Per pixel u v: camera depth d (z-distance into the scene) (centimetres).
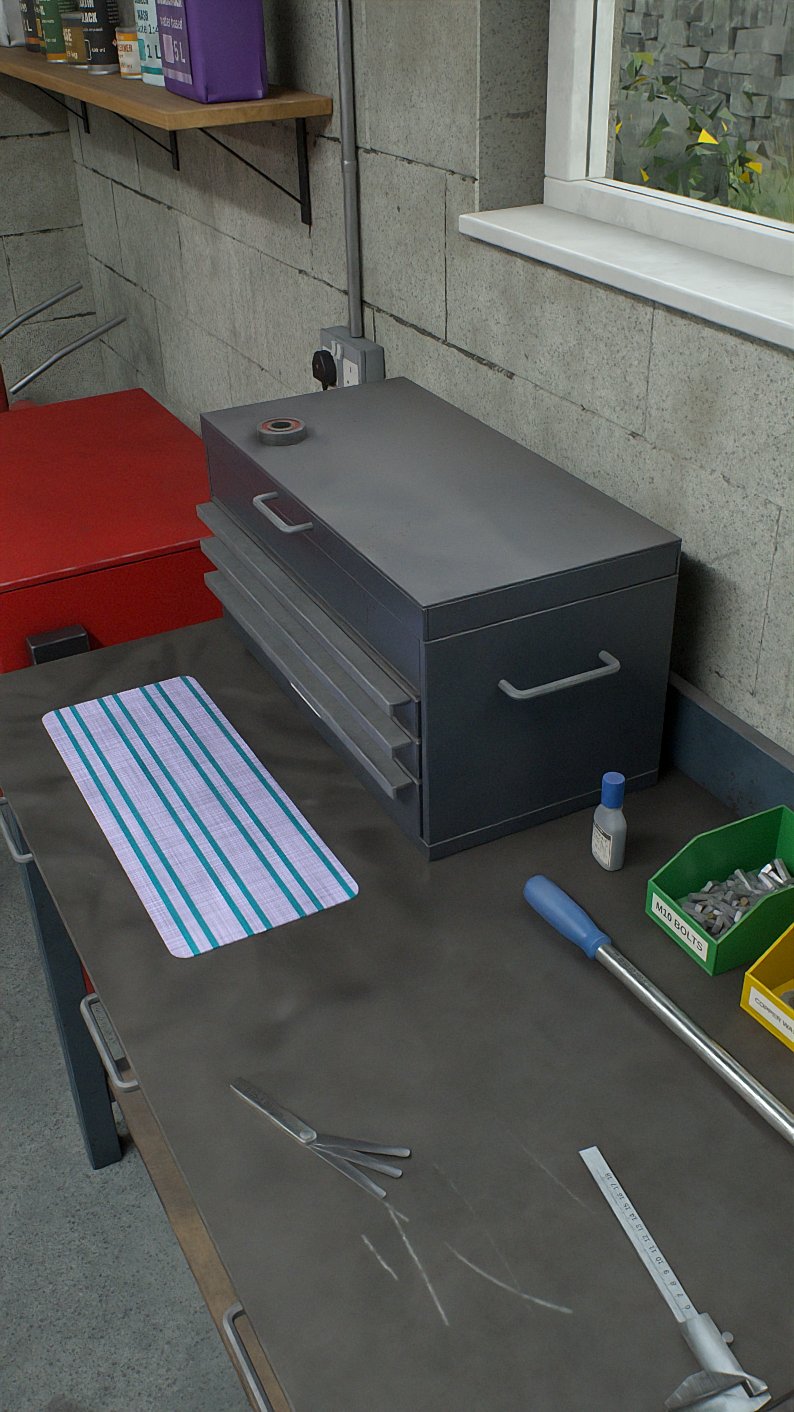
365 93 181.5
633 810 142.4
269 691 166.1
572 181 162.8
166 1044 114.8
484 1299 93.0
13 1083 228.4
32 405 288.0
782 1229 97.2
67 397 349.7
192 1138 105.9
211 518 165.9
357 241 194.1
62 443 247.0
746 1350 89.1
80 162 318.2
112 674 170.9
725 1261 95.0
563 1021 115.9
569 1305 92.4
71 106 312.2
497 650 126.0
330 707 145.0
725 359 130.3
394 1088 109.9
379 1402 86.7
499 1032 115.0
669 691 146.2
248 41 184.2
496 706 129.5
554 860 135.4
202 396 282.4
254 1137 105.9
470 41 155.2
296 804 145.1
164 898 131.5
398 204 181.8
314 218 207.5
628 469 150.1
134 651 176.0
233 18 181.8
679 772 148.4
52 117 315.7
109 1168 212.3
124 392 272.2
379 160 183.3
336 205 199.2
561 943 124.6
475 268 167.8
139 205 285.7
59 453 242.4
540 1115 107.0
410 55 168.1
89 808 145.4
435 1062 112.2
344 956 123.9
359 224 194.1
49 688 168.2
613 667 129.8
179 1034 115.8
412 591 121.9
